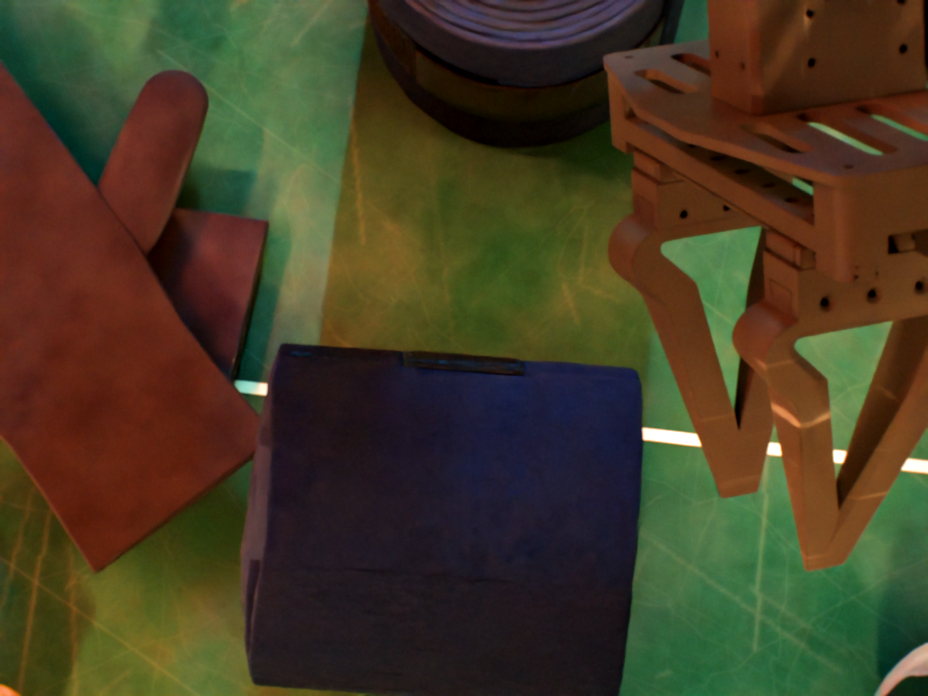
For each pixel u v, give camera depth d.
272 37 0.924
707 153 0.624
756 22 0.588
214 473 0.869
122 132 0.895
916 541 0.888
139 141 0.892
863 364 0.900
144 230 0.887
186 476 0.869
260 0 0.927
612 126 0.676
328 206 0.912
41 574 0.888
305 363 0.808
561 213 0.911
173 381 0.875
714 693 0.878
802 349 0.901
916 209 0.545
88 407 0.874
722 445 0.665
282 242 0.910
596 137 0.916
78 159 0.916
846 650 0.881
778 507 0.890
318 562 0.778
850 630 0.882
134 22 0.926
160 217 0.888
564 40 0.797
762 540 0.888
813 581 0.885
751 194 0.588
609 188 0.913
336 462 0.780
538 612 0.779
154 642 0.883
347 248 0.909
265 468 0.783
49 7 0.927
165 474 0.869
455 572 0.777
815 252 0.566
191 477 0.869
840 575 0.886
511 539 0.776
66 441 0.872
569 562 0.776
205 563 0.888
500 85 0.835
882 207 0.542
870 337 0.902
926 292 0.578
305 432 0.785
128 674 0.881
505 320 0.904
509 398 0.797
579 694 0.802
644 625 0.883
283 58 0.923
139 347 0.878
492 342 0.902
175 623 0.884
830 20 0.593
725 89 0.609
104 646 0.883
